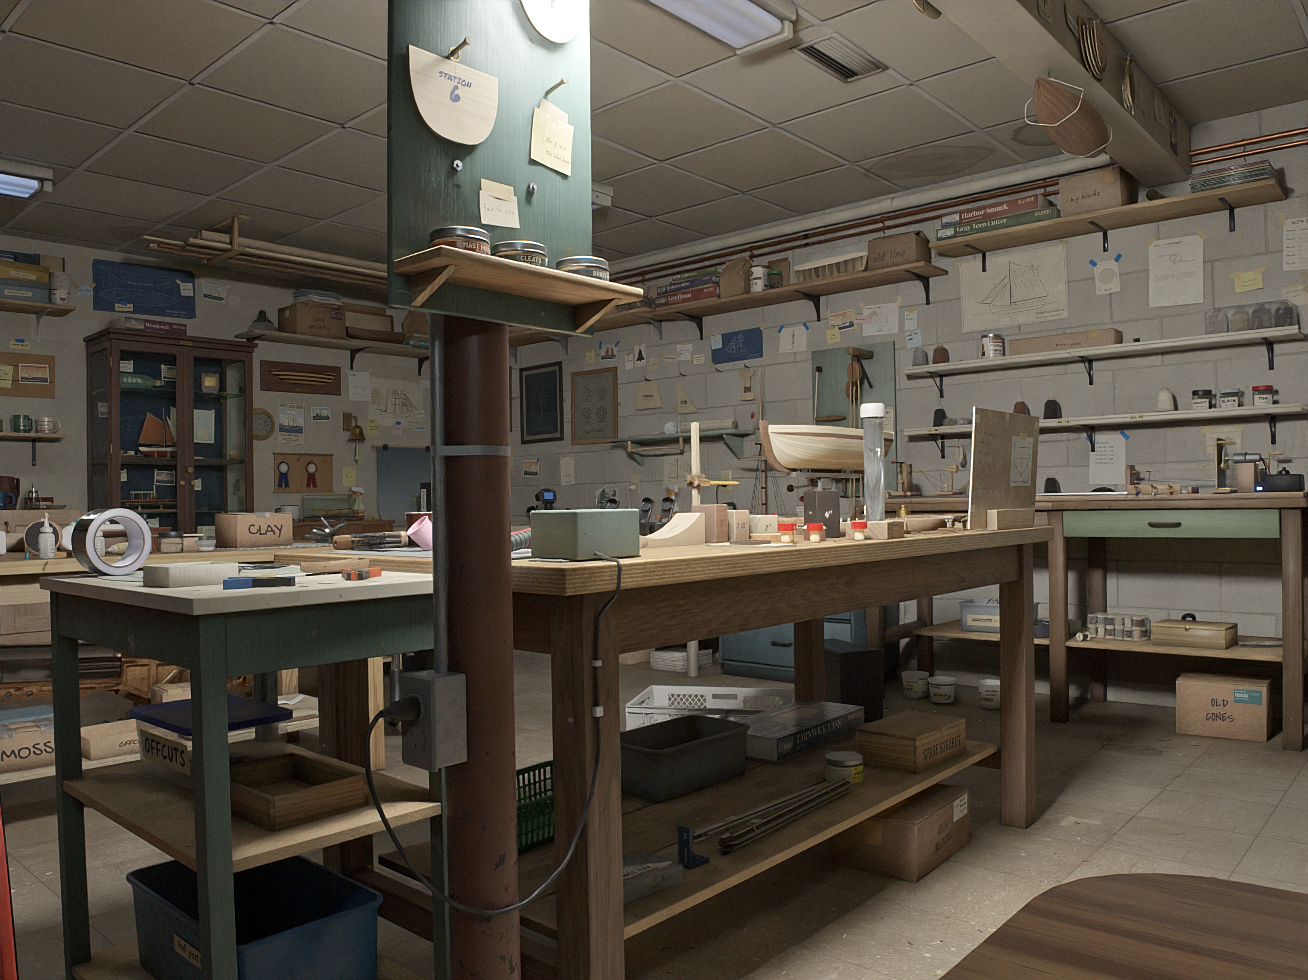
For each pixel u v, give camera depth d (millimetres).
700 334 5609
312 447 6478
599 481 6174
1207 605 3865
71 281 5362
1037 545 4333
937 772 2326
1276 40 3122
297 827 1266
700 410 5624
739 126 3915
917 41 3176
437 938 1383
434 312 1145
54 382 5284
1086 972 166
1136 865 2252
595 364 6192
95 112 3570
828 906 2084
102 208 4731
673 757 2159
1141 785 2884
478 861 1202
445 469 1210
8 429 5115
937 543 2080
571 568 1279
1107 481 4122
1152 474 4006
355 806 1346
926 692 4270
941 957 1829
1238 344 3770
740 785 2259
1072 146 3056
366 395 6790
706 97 3622
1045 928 184
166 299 5763
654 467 5866
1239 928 180
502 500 1228
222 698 1139
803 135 4017
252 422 5739
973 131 3998
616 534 1415
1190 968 165
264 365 6215
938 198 4543
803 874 2271
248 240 5099
